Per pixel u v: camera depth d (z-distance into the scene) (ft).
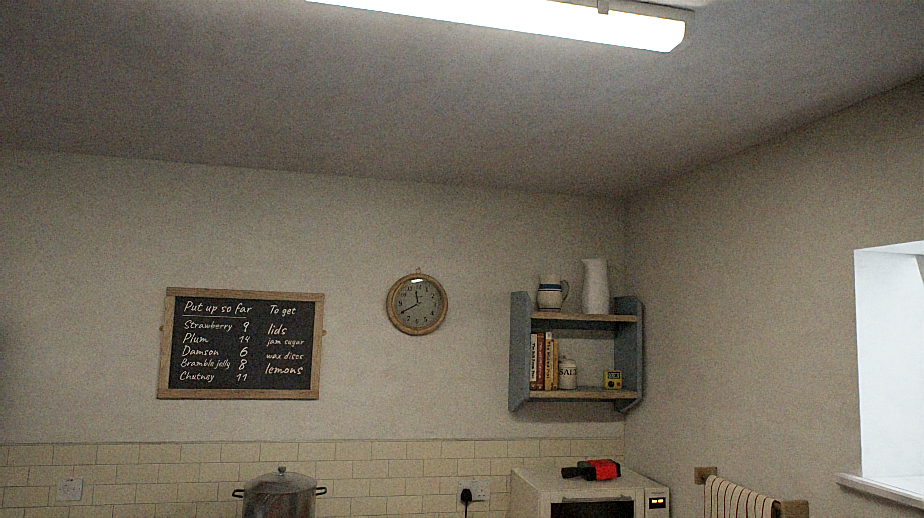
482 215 9.108
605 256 9.490
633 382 8.714
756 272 6.585
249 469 8.007
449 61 4.833
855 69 4.748
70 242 7.830
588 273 8.927
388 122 6.341
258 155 7.770
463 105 5.786
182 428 7.904
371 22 4.247
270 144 7.268
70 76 5.380
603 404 9.236
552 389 8.458
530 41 4.454
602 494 7.631
